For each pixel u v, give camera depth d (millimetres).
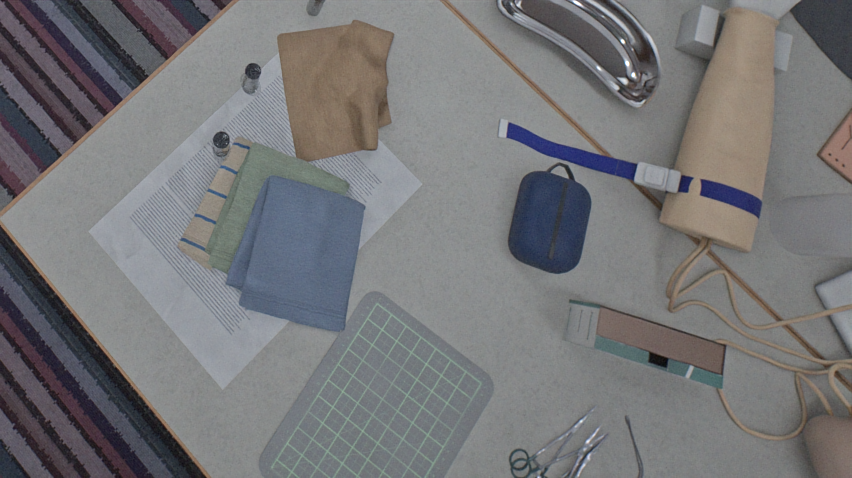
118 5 2094
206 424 1150
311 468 1130
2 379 1847
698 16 1254
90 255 1215
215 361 1172
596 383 1160
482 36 1305
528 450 1137
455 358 1168
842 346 1171
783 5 1220
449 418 1147
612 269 1203
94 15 2087
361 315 1186
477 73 1288
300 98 1277
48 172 1250
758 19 1215
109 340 1182
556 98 1275
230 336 1182
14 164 1983
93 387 1841
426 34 1306
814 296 1191
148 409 1828
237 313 1190
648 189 1235
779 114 1266
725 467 1129
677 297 1186
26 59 2056
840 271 1200
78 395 1837
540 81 1283
